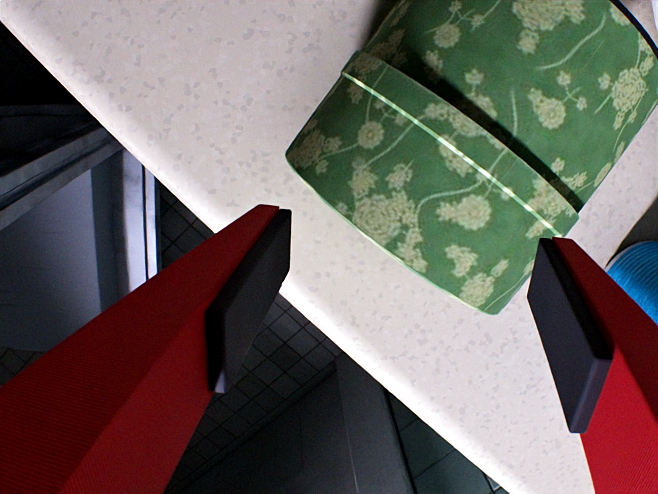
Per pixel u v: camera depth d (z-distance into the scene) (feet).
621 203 0.707
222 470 3.950
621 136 0.429
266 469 3.540
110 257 2.892
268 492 3.313
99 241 2.686
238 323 0.199
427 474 2.454
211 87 0.607
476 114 0.397
